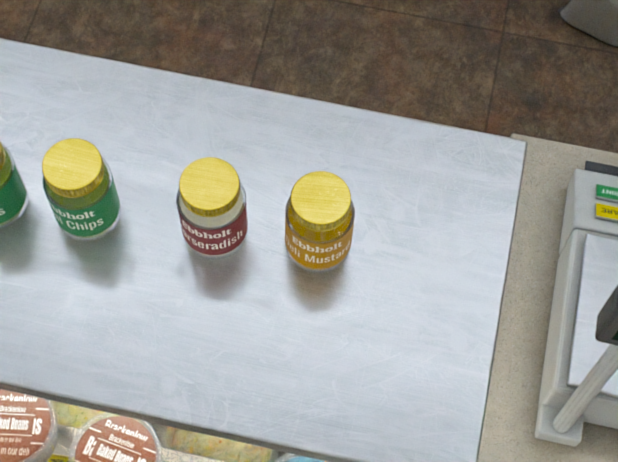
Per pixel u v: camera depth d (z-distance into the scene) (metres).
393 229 1.324
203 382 1.241
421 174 1.356
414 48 2.972
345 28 2.997
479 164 1.363
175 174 1.352
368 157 1.365
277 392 1.237
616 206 1.660
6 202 1.272
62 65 1.417
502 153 1.370
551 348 1.589
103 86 1.404
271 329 1.269
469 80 2.931
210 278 1.294
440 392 1.239
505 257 1.310
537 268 1.717
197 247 1.278
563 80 2.935
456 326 1.273
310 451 1.211
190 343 1.260
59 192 1.216
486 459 1.589
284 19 3.007
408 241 1.318
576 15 2.955
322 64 2.947
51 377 1.241
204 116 1.387
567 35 2.996
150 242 1.313
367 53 2.963
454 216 1.332
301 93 2.908
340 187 1.211
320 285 1.292
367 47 2.972
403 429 1.221
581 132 2.868
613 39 2.952
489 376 1.249
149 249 1.309
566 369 1.523
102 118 1.384
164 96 1.399
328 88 2.915
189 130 1.378
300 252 1.256
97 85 1.404
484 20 3.014
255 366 1.250
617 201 1.662
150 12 3.011
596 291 1.554
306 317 1.275
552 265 1.719
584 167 1.793
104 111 1.388
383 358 1.256
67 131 1.376
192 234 1.253
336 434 1.218
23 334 1.262
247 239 1.316
